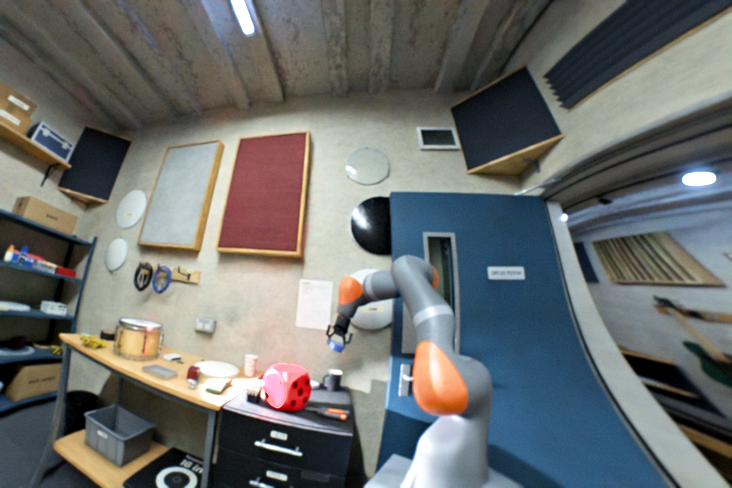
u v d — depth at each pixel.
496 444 0.774
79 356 1.790
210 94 2.152
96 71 1.872
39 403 1.490
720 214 2.465
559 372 0.792
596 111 0.791
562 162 0.924
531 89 1.067
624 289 2.952
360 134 1.750
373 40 1.397
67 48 1.598
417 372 0.557
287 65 1.777
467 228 1.162
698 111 0.601
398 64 1.590
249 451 0.717
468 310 1.030
